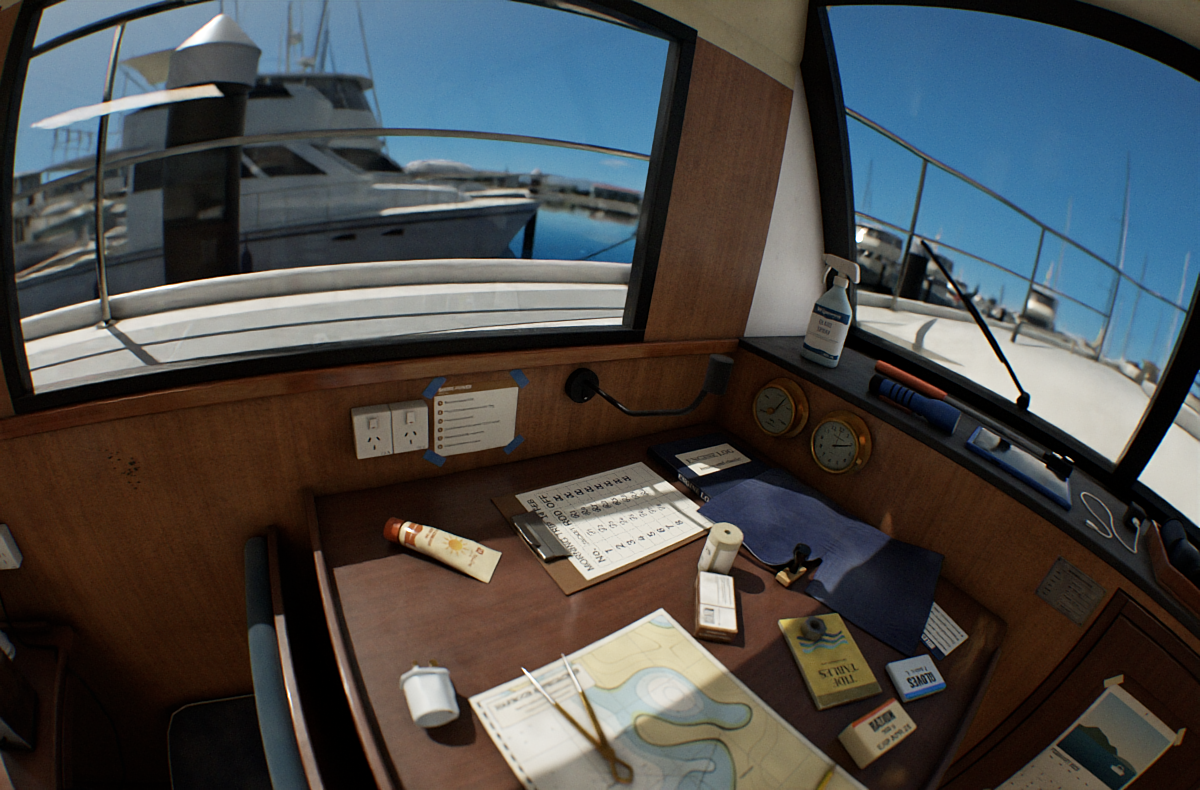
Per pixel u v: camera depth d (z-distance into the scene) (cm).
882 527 79.9
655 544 69.9
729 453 97.1
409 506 69.3
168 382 45.9
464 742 37.7
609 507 76.9
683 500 81.6
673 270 87.2
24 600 33.8
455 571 59.1
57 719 24.4
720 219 87.9
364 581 53.9
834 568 67.5
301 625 61.7
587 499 78.0
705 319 98.1
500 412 79.9
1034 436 81.2
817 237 108.7
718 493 82.7
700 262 90.1
